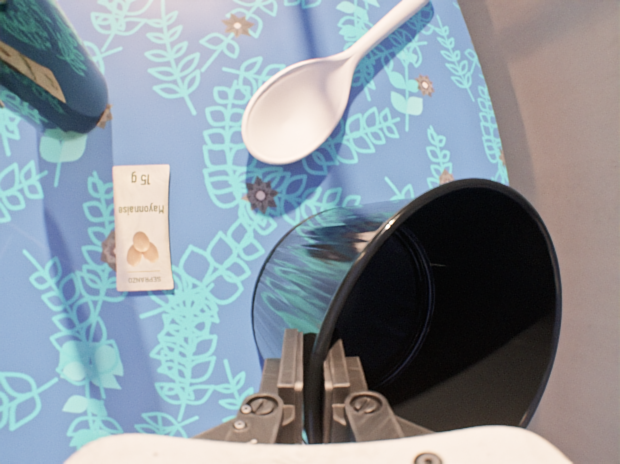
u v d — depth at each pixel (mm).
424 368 247
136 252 200
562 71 334
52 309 182
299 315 136
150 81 206
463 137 303
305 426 100
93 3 188
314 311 124
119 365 198
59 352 183
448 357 234
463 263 229
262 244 234
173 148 213
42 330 179
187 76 215
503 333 195
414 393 230
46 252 182
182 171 215
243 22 228
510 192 133
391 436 68
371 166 265
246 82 230
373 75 267
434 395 216
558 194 389
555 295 156
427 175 285
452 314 248
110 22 193
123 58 198
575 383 388
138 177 202
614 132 298
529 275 172
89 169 193
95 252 195
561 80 339
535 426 463
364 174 262
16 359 172
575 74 321
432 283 271
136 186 201
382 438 68
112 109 197
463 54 309
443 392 213
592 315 356
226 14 223
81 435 185
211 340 221
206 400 219
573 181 360
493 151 319
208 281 221
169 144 212
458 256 231
